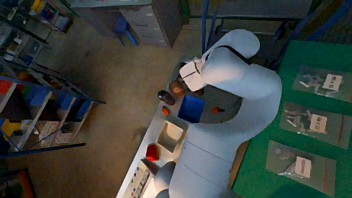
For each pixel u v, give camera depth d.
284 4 0.861
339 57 0.377
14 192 2.368
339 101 0.353
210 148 0.219
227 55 0.256
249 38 0.274
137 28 1.832
